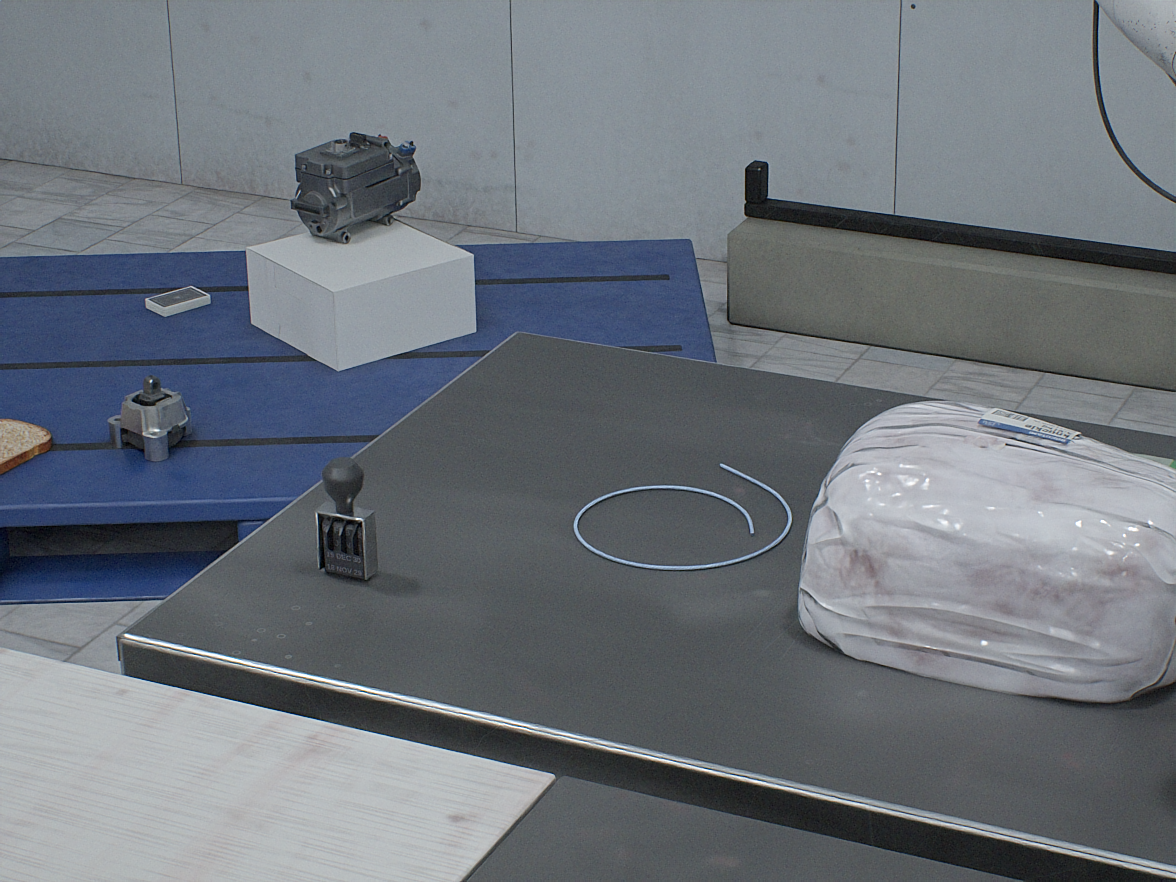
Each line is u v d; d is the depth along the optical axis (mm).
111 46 5290
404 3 4970
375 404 3930
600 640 1774
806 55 4665
